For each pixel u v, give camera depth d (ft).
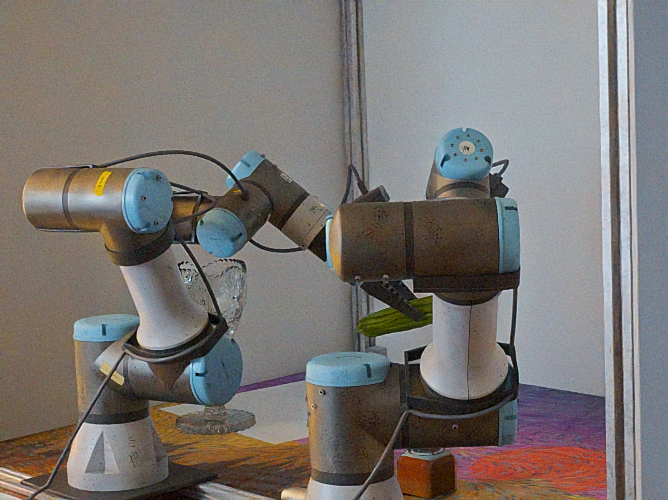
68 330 7.693
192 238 6.306
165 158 8.042
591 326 7.879
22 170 7.450
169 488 6.206
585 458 6.701
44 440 7.443
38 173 5.845
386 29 8.708
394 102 8.730
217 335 5.980
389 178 8.831
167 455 7.056
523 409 7.671
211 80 8.220
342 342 9.022
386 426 5.144
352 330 9.073
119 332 6.180
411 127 8.654
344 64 8.853
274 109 8.541
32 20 7.435
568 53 7.782
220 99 8.271
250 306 8.512
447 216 4.617
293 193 6.437
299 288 8.758
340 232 4.611
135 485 6.205
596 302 7.837
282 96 8.576
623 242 3.997
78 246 7.702
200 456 7.013
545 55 7.892
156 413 7.924
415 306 6.457
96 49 7.701
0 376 7.439
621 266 4.015
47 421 7.642
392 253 4.607
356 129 8.853
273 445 7.159
